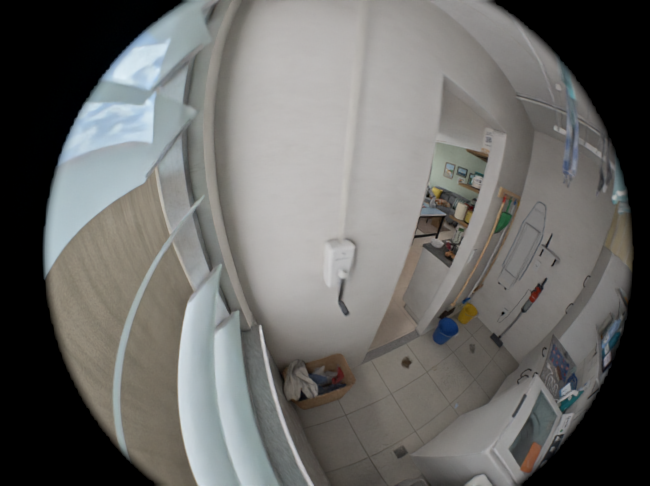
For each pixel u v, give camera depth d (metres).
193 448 0.086
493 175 0.868
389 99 0.400
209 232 0.335
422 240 3.790
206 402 0.137
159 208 1.365
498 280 1.701
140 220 0.996
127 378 0.381
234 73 0.227
